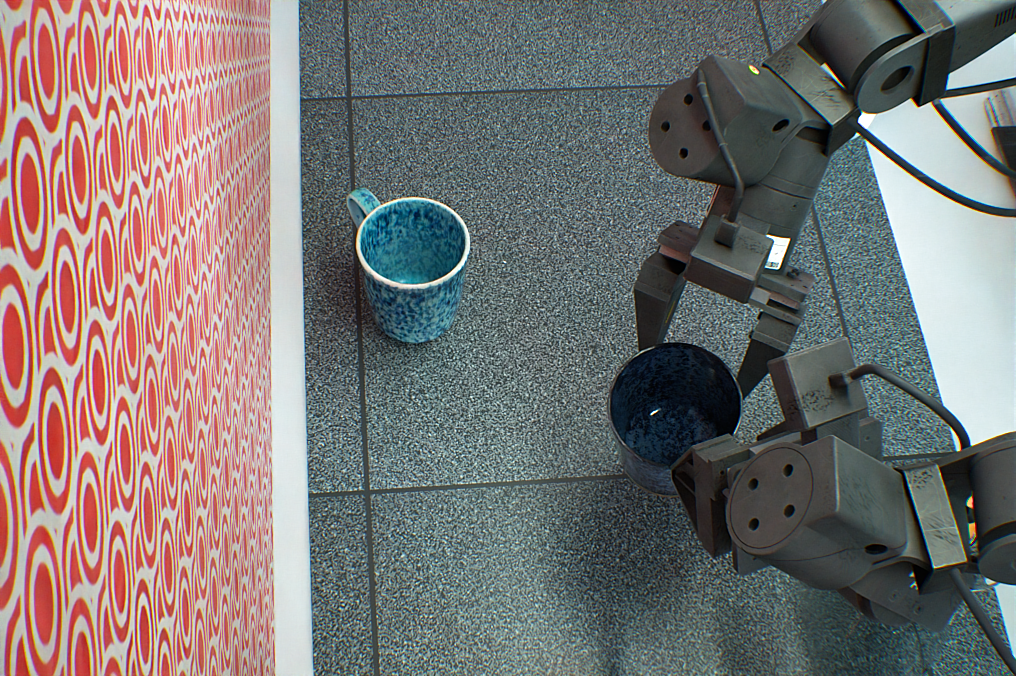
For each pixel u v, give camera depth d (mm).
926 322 1206
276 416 1130
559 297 1200
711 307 1201
